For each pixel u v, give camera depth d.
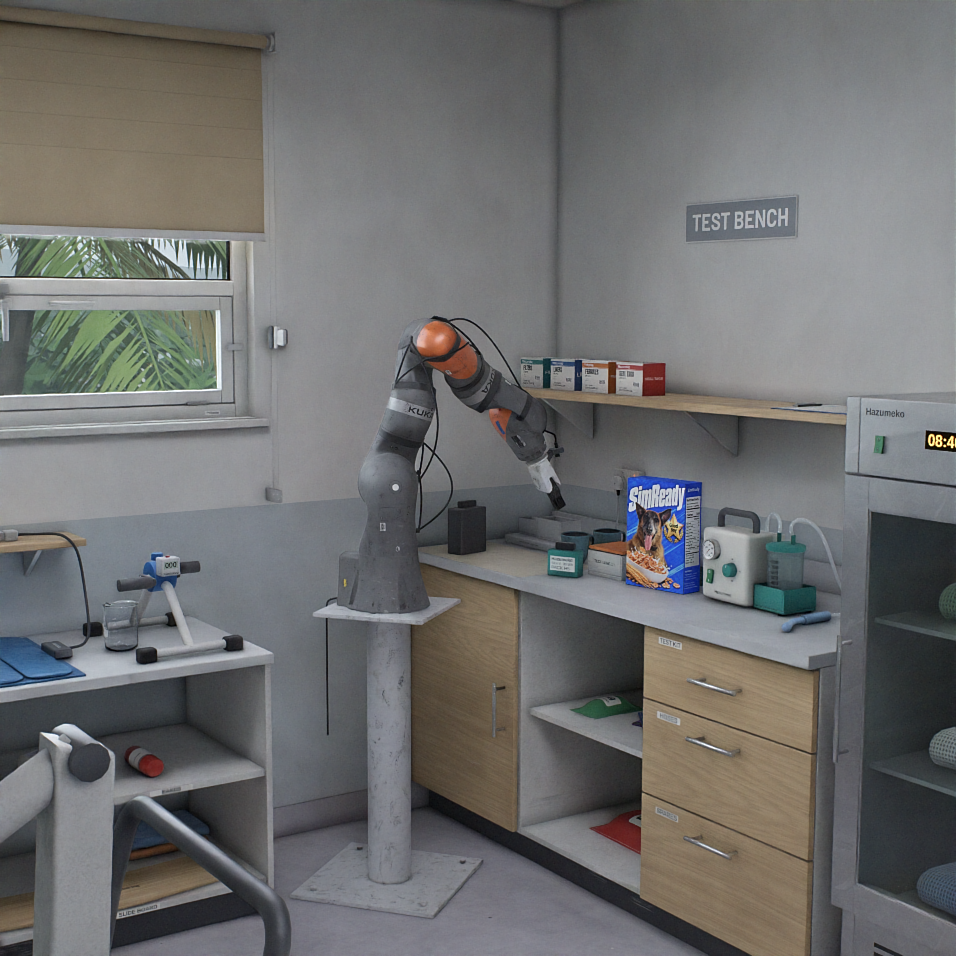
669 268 4.611
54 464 4.184
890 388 3.912
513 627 4.396
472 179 4.868
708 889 3.743
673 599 4.018
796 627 3.671
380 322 4.729
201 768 4.040
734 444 4.396
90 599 4.284
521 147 4.964
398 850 4.298
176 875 4.046
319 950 3.888
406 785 4.296
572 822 4.520
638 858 4.227
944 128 3.714
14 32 3.961
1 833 1.413
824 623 3.719
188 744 4.261
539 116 4.992
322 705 4.754
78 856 1.450
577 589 4.156
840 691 3.279
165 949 3.891
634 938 3.968
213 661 3.887
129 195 4.179
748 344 4.343
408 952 3.877
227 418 4.469
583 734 4.224
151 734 4.359
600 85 4.834
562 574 4.346
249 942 3.935
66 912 1.449
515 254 4.995
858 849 3.317
